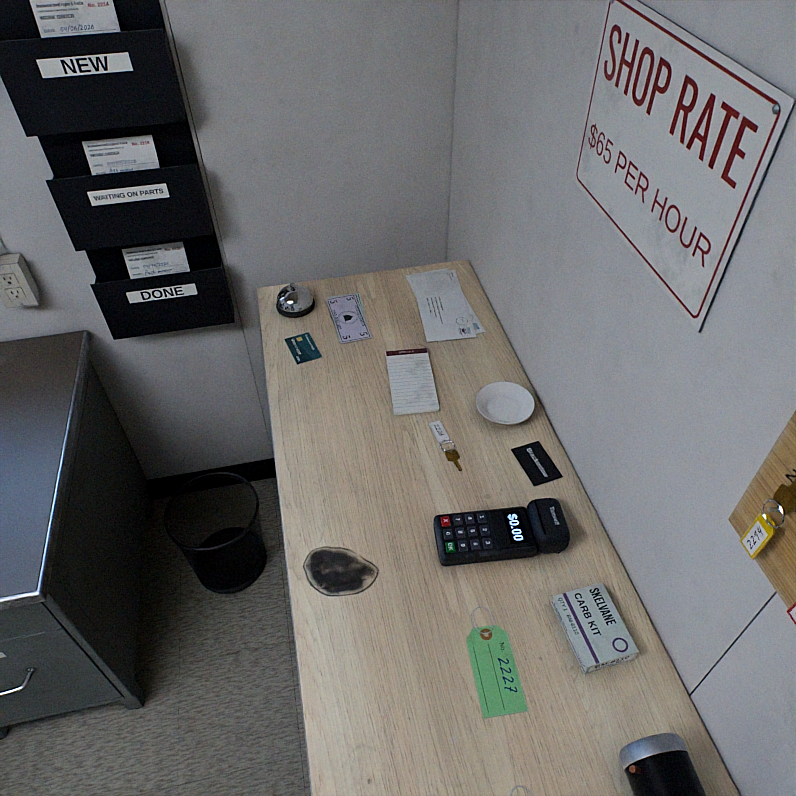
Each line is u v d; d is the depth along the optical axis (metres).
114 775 1.624
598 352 0.967
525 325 1.254
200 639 1.863
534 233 1.135
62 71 1.203
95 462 1.626
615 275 0.880
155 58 1.222
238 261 1.639
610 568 0.992
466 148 1.439
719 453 0.718
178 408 1.942
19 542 1.238
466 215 1.522
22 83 1.203
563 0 0.898
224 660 1.821
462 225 1.569
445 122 1.502
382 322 1.402
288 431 1.189
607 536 1.031
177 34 1.261
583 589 0.941
